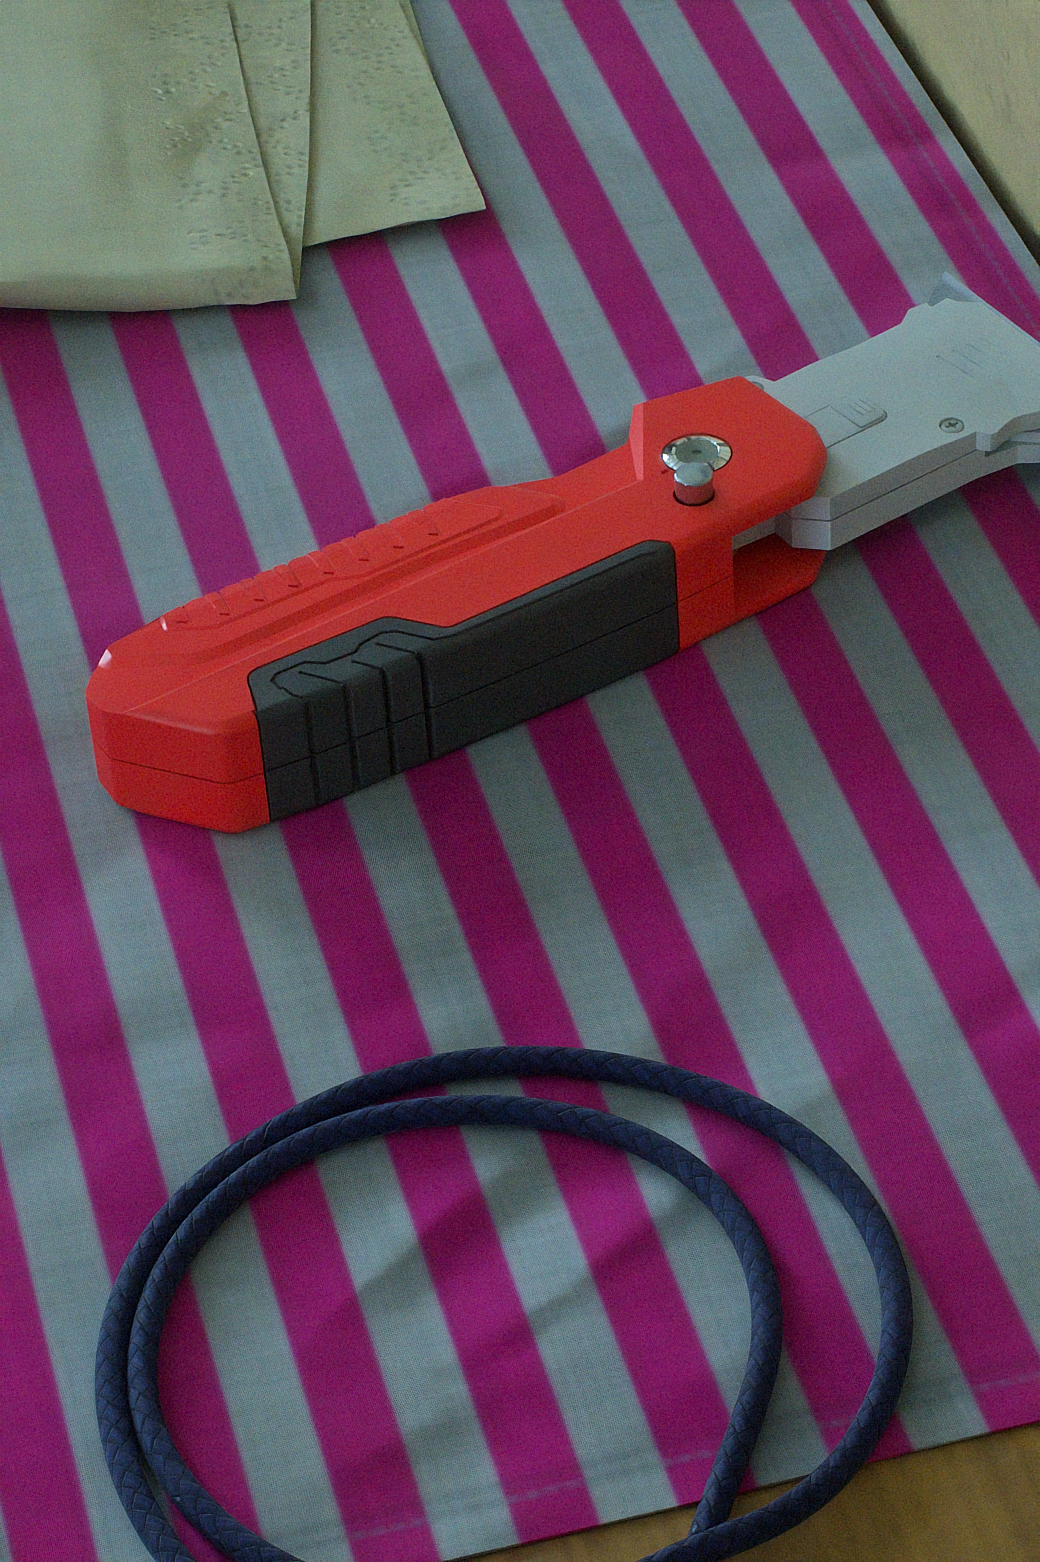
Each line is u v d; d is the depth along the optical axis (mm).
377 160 780
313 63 808
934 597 677
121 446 720
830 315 738
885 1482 541
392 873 634
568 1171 585
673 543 657
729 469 671
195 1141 593
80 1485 547
